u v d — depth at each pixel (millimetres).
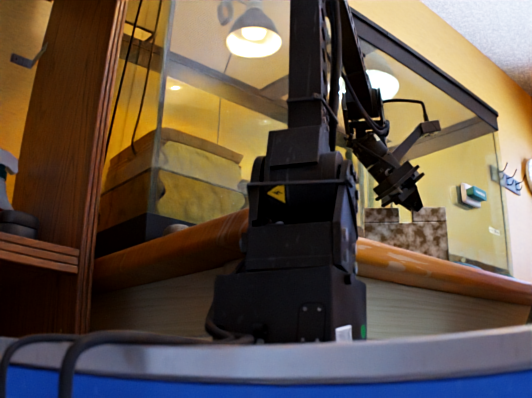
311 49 557
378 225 1073
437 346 215
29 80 1328
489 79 3321
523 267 3034
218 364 255
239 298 427
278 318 408
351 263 464
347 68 960
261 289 421
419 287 921
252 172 498
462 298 1008
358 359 228
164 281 864
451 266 882
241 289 428
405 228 1067
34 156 1110
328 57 904
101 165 857
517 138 3417
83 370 289
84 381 287
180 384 261
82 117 932
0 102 1261
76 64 1037
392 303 857
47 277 898
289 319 404
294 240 432
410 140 1095
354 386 226
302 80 545
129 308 930
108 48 914
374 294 832
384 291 850
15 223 800
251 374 246
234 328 421
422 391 213
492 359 203
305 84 543
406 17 2746
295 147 503
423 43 2797
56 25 1251
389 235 1065
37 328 894
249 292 425
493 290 985
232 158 984
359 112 1064
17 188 1163
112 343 276
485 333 208
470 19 3049
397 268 786
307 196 481
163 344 300
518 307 1178
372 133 1125
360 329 446
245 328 417
